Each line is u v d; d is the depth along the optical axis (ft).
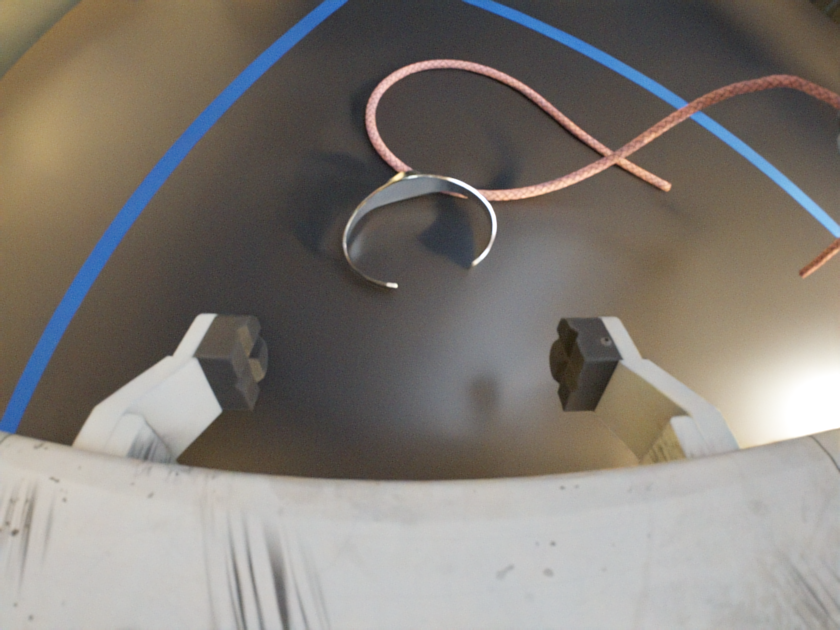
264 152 0.570
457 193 0.544
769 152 0.674
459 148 0.592
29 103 0.585
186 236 0.526
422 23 0.673
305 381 0.488
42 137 0.561
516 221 0.566
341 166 0.570
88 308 0.486
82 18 0.665
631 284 0.554
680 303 0.554
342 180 0.564
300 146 0.576
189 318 0.496
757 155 0.664
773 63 0.792
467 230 0.556
